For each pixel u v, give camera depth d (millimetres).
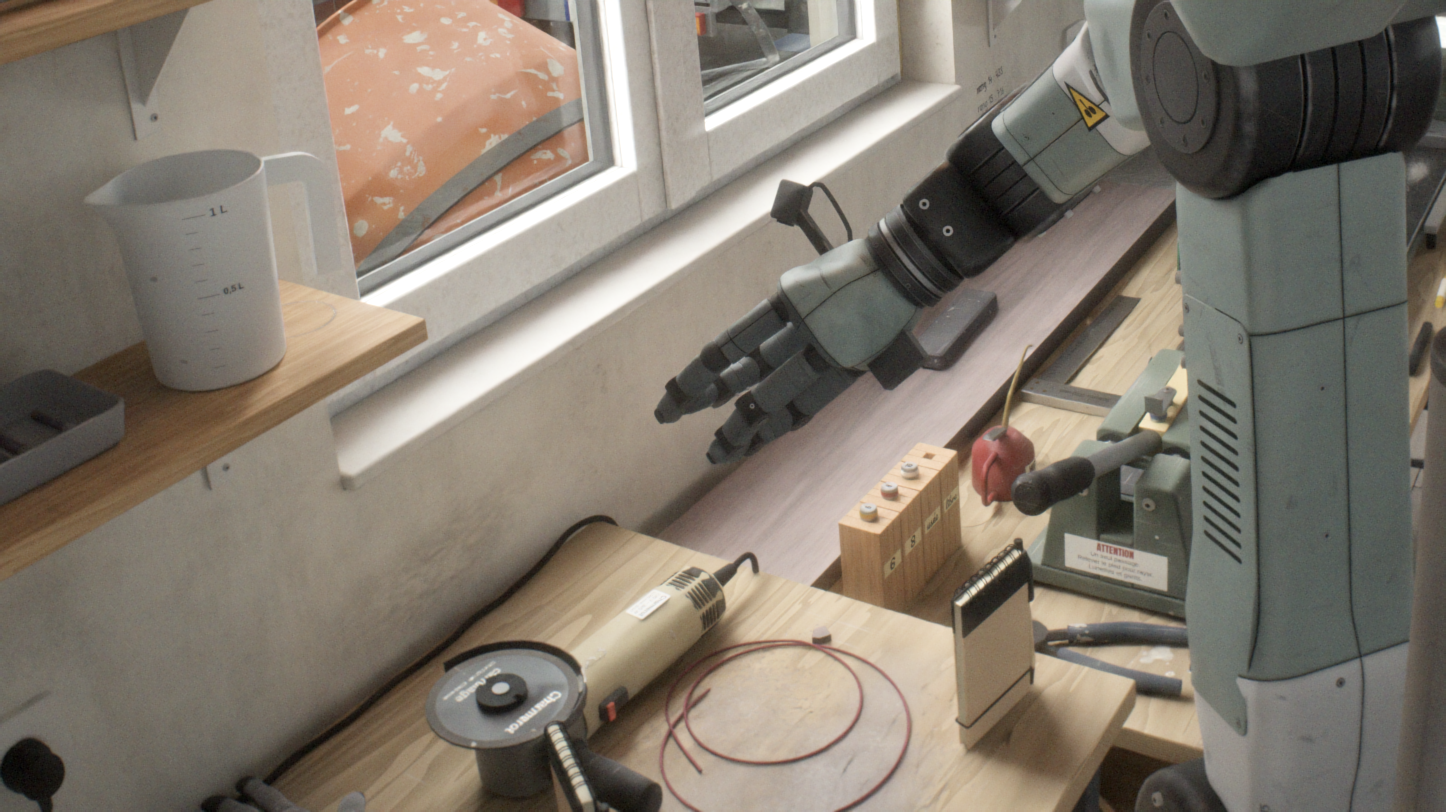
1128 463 1576
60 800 1071
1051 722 1239
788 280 894
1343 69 569
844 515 1671
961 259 877
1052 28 2601
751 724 1264
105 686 1107
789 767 1209
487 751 1171
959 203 884
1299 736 601
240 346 1045
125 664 1123
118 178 1059
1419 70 578
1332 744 607
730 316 1824
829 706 1281
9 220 1030
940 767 1196
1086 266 2262
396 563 1375
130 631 1127
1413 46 577
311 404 1052
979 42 2359
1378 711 611
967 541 1665
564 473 1577
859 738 1239
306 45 1337
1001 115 835
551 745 1049
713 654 1356
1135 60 642
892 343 897
